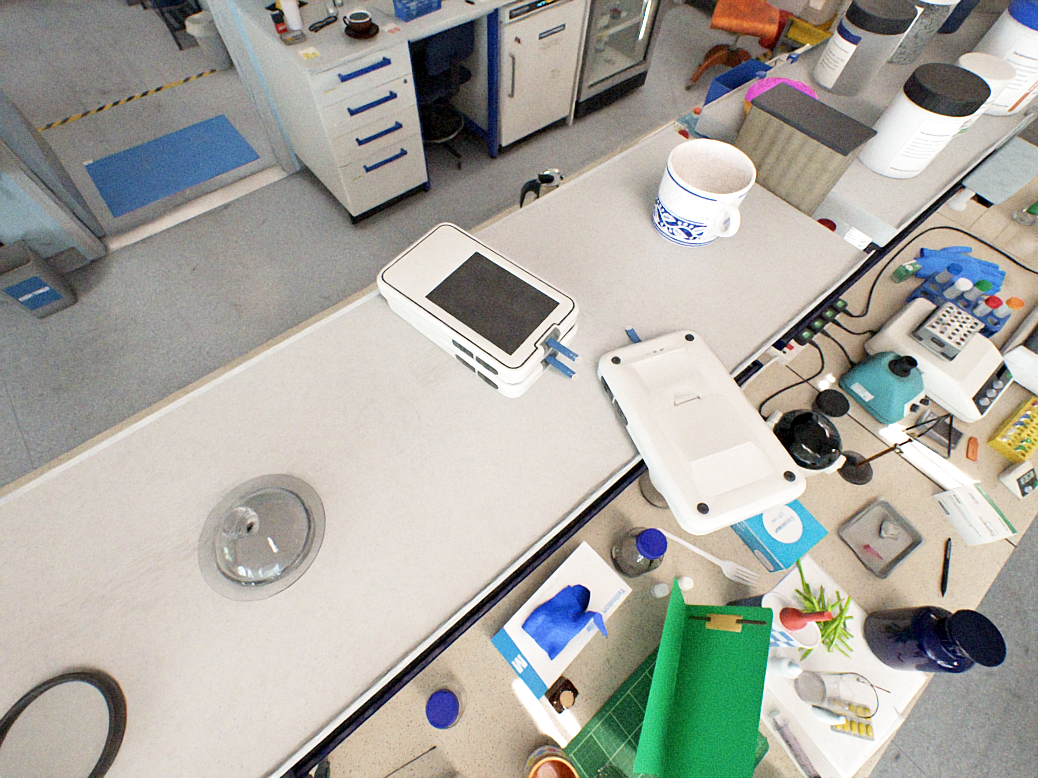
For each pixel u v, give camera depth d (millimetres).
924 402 1134
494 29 2404
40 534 396
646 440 416
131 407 2142
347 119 2199
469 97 2988
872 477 1112
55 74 3439
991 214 1574
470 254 492
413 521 407
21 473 1982
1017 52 664
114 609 370
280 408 458
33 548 390
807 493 1090
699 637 888
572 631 836
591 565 922
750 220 601
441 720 751
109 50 3613
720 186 577
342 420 453
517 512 413
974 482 1049
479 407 463
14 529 398
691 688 850
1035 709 1644
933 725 1616
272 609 372
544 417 459
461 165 2980
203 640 360
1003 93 699
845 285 901
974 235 1523
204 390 464
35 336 2320
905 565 1016
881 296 1388
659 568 1003
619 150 1702
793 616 786
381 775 825
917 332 1180
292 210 2792
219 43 3384
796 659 924
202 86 3402
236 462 430
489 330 446
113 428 1134
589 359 493
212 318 2395
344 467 430
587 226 590
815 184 582
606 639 935
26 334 2324
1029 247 1501
